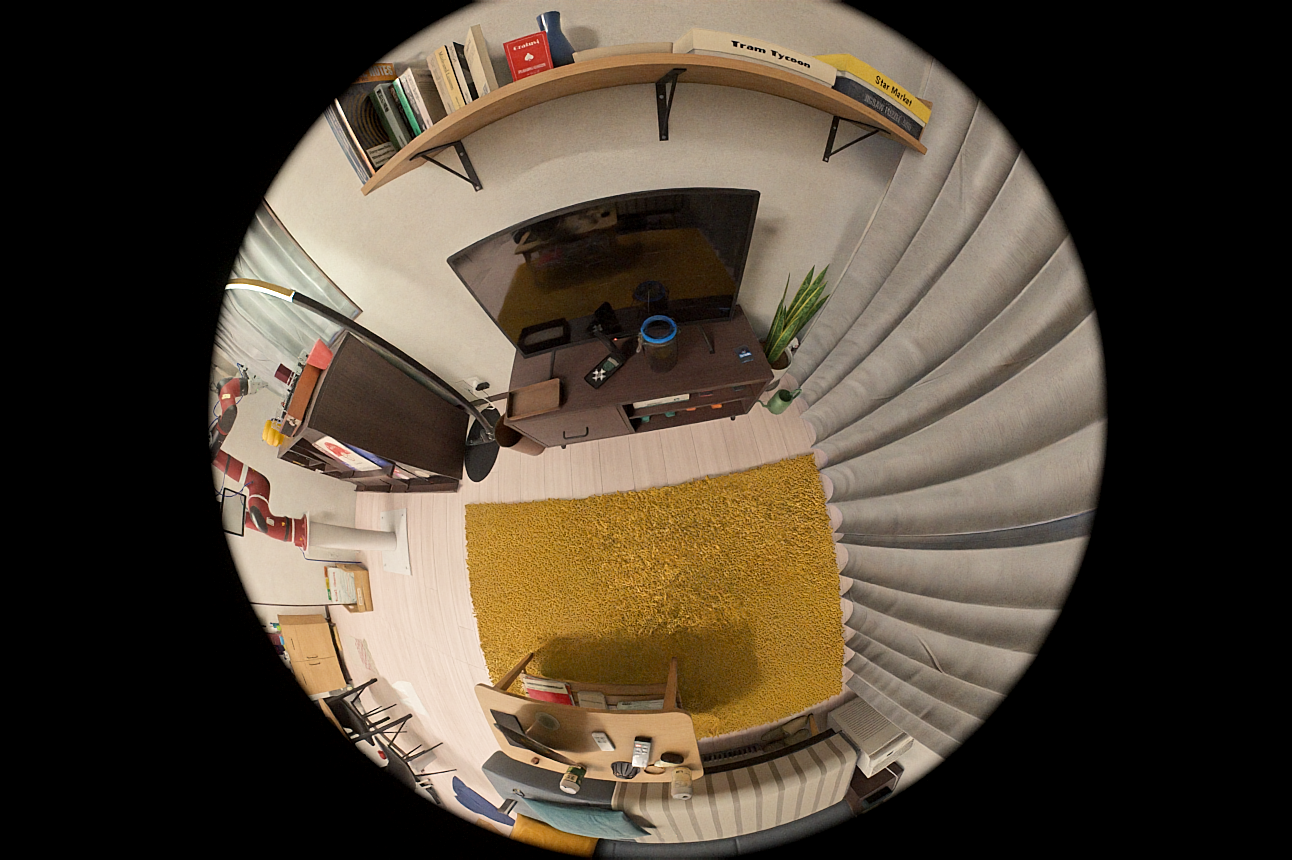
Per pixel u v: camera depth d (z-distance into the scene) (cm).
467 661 58.9
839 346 70.3
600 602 77.4
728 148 34.1
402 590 72.0
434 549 86.6
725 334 77.0
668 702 39.6
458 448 105.7
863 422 65.5
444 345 74.4
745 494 94.2
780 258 67.7
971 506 24.0
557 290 51.2
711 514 91.1
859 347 66.0
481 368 94.8
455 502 98.4
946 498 33.0
